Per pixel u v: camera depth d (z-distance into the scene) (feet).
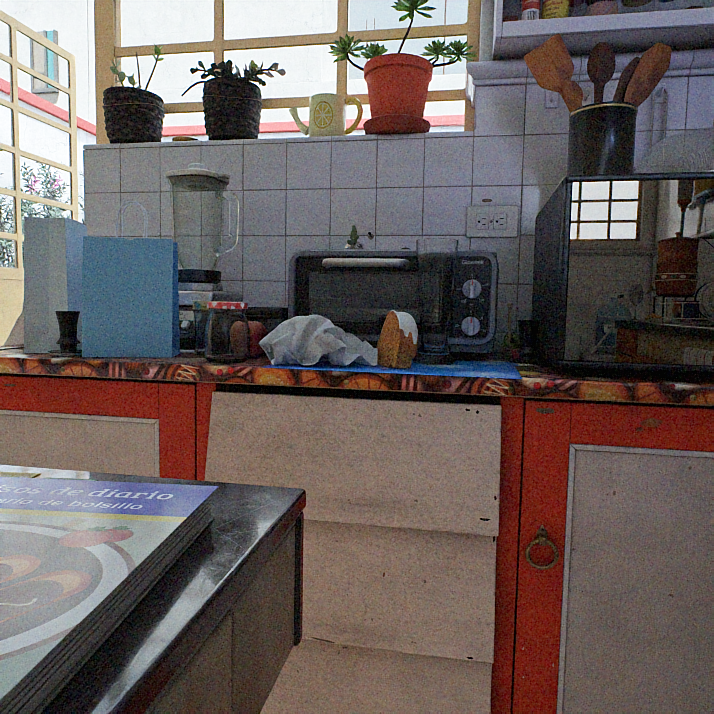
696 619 2.574
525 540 2.670
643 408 2.534
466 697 2.697
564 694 2.707
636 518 2.589
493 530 2.542
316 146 4.282
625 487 2.587
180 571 0.524
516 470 2.654
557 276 2.694
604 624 2.649
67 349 3.166
